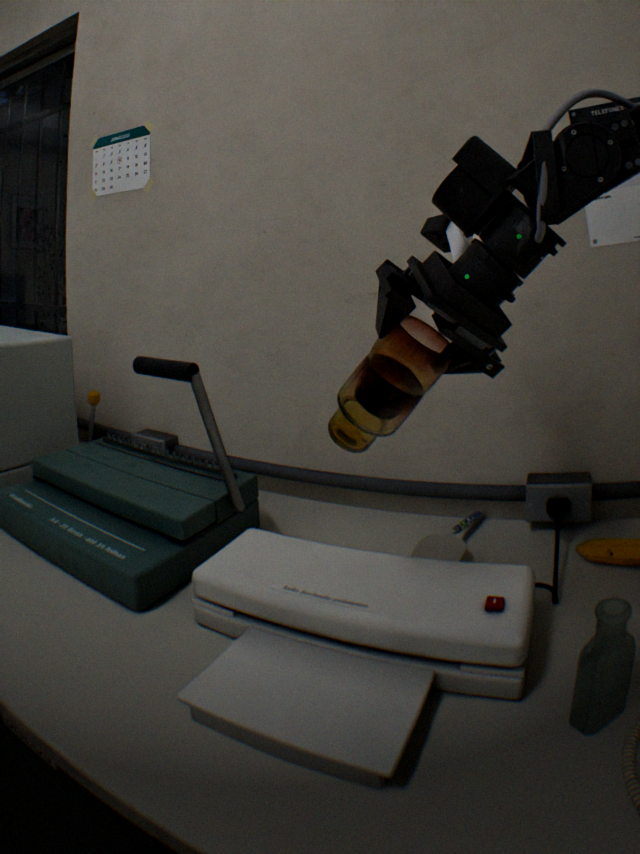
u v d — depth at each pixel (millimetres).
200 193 1009
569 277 635
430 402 700
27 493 630
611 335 587
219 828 157
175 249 1017
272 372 850
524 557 479
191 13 1124
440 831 142
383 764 194
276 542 492
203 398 585
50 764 237
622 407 555
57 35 1494
